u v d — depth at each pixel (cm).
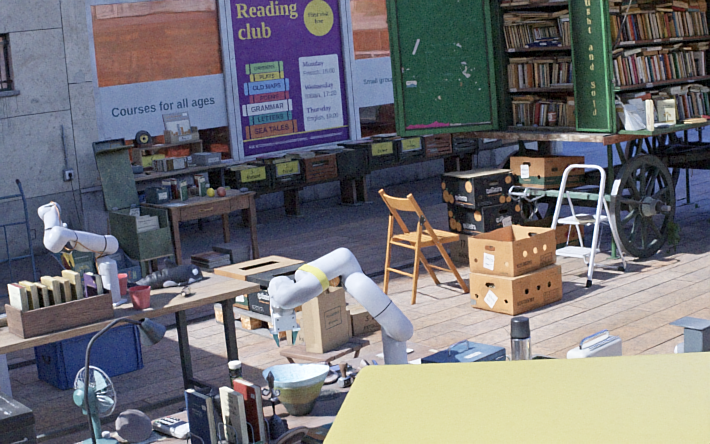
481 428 172.3
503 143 1385.9
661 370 190.6
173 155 1406.5
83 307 480.6
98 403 328.2
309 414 348.9
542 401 181.6
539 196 862.7
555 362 200.9
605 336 394.8
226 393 319.4
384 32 1510.0
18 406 346.4
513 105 891.1
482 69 888.7
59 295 476.7
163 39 1599.6
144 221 834.2
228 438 323.9
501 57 885.2
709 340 366.4
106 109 1160.9
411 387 194.7
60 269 806.1
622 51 819.4
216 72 1667.7
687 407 171.8
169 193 870.4
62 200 1110.3
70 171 1107.7
